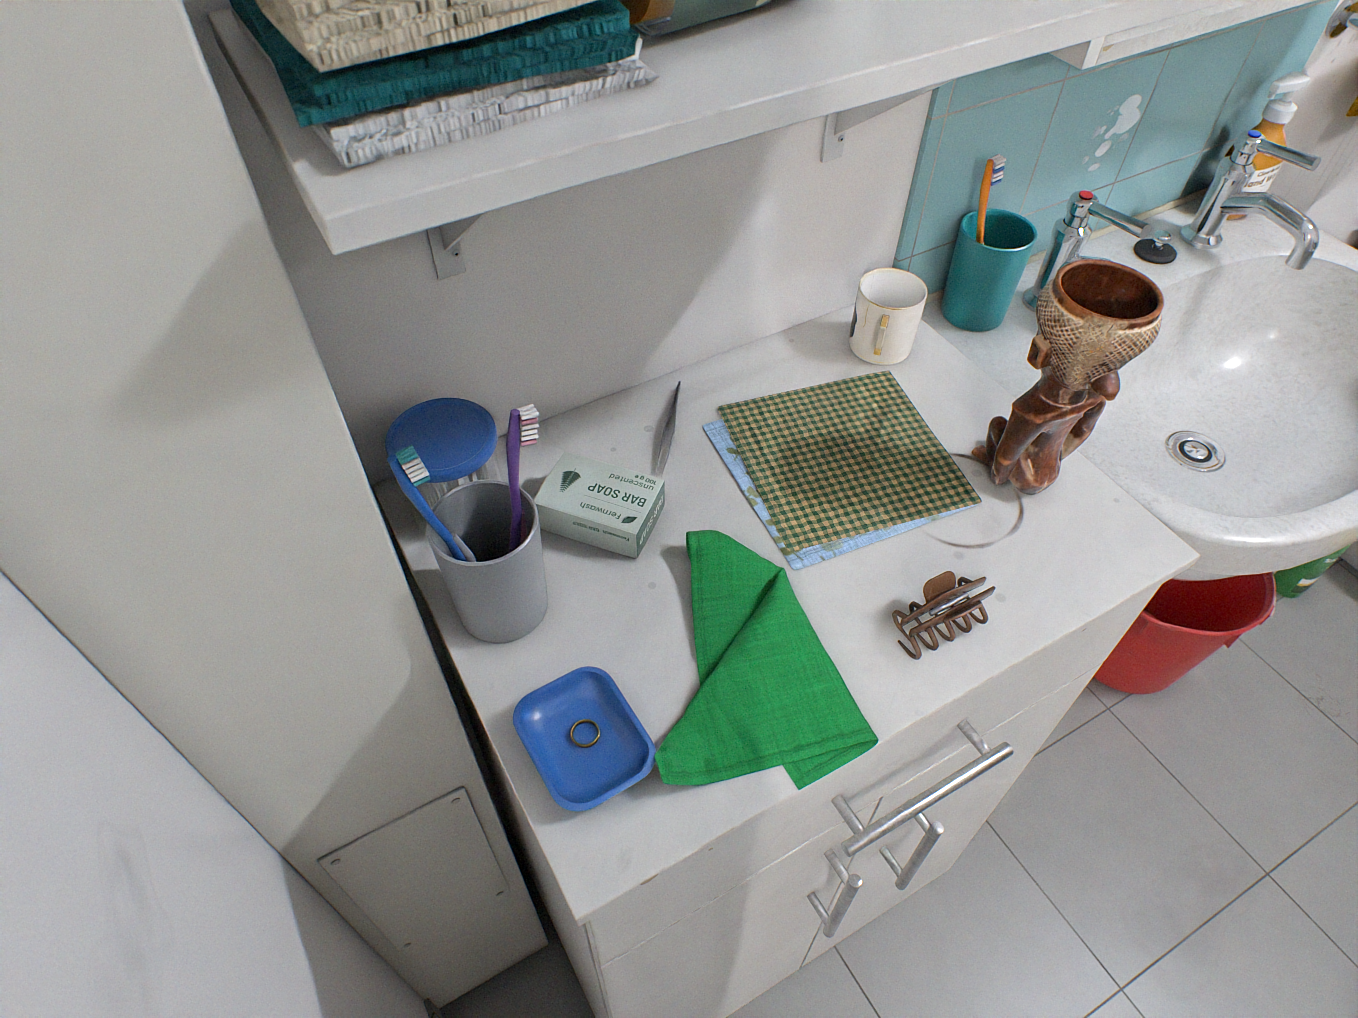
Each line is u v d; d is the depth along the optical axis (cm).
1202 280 104.0
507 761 60.2
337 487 51.3
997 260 87.5
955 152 84.4
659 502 72.5
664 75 42.9
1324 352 108.0
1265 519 78.6
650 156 40.5
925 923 134.3
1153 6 50.8
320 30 34.2
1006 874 139.1
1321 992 128.6
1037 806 146.2
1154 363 109.2
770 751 60.5
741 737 61.1
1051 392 67.9
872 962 130.8
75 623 48.4
